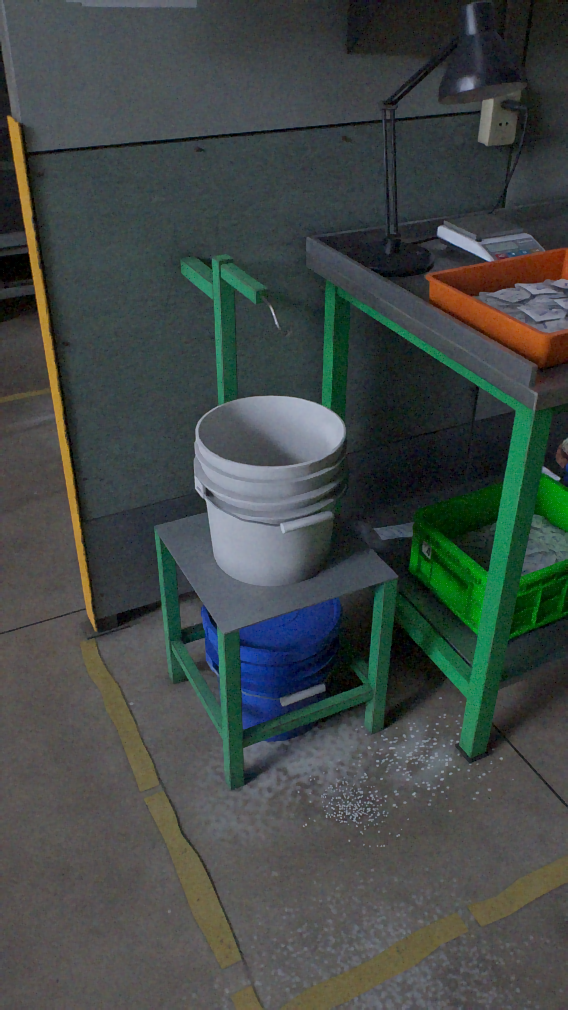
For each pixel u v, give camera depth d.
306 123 1.608
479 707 1.629
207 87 1.495
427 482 2.240
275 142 1.599
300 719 1.640
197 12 1.428
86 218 1.514
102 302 1.604
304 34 1.524
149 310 1.654
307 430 1.586
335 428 1.521
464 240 1.661
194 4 1.270
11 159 3.420
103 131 1.455
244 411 1.577
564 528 1.951
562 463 2.304
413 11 1.592
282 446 1.622
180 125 1.507
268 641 1.618
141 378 1.719
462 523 1.929
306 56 1.545
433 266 1.665
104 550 1.888
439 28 1.631
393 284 1.493
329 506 1.489
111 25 1.380
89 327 1.617
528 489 1.367
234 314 1.524
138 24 1.397
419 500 2.175
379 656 1.645
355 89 1.617
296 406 1.574
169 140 1.519
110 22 1.377
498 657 1.570
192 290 1.673
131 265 1.593
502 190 1.783
